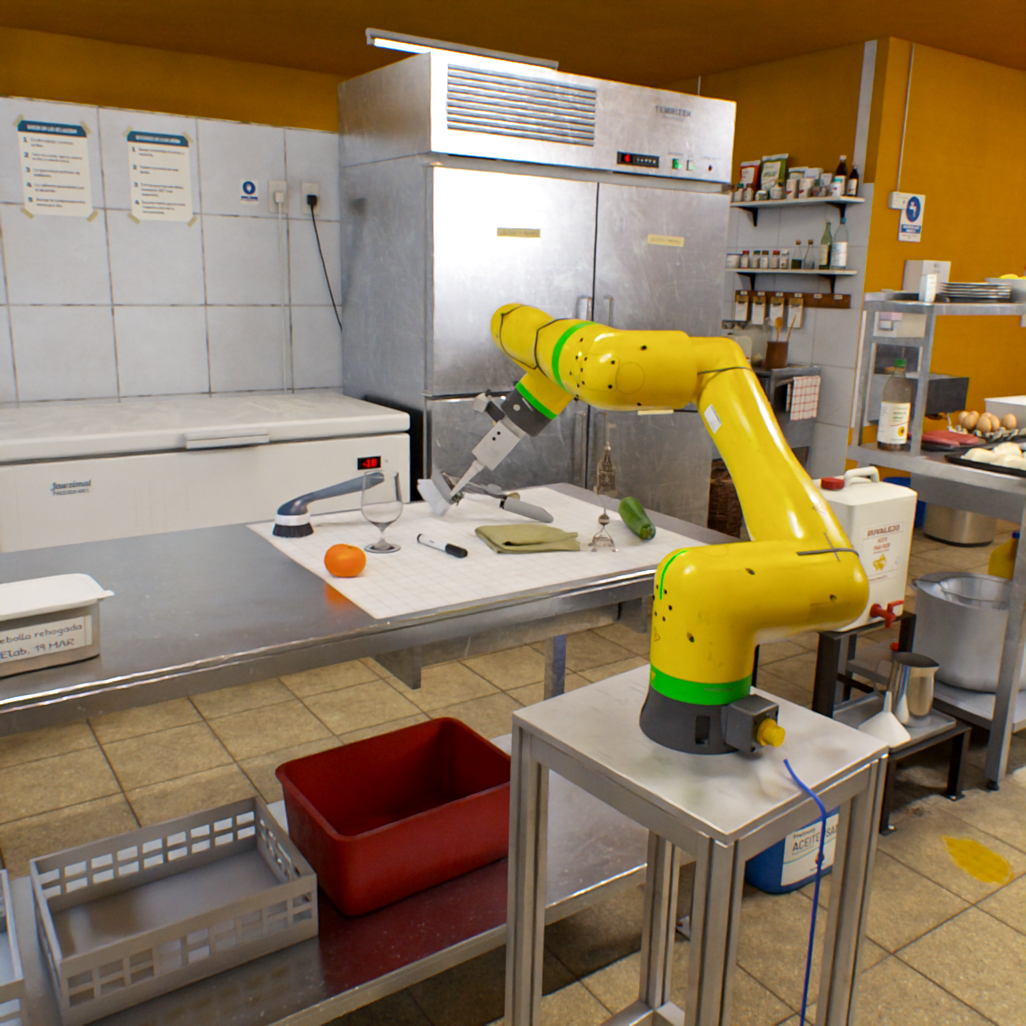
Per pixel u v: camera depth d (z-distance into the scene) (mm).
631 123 3558
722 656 1204
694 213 3808
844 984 1328
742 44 5178
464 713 3029
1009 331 6124
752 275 5832
